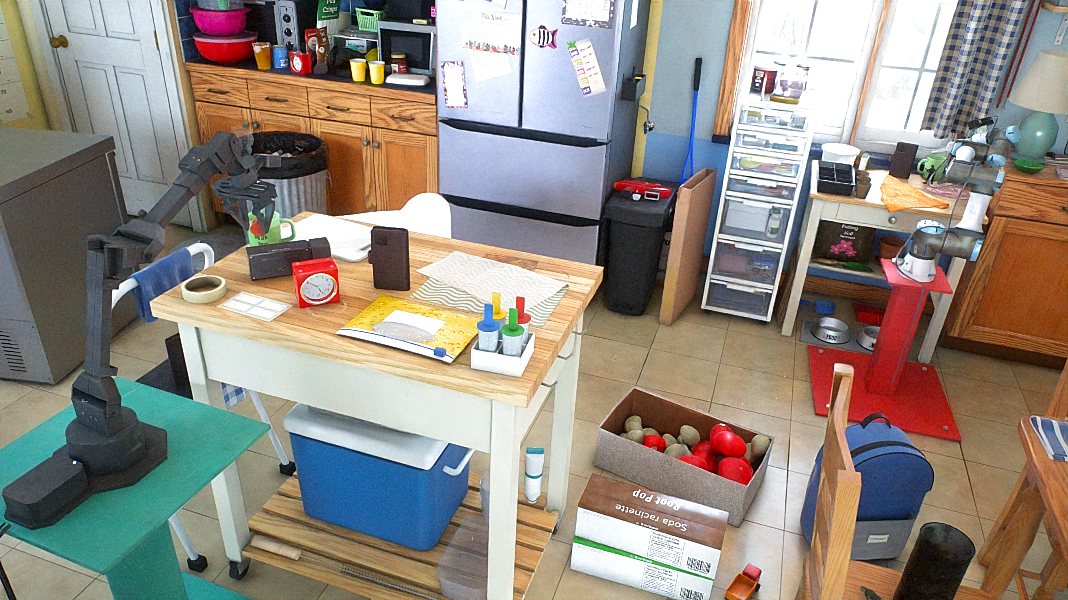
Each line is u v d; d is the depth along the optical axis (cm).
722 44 347.4
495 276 185.0
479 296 175.5
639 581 213.9
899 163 330.8
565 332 165.5
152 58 375.9
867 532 217.3
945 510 249.2
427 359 152.2
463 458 205.3
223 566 215.4
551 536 231.2
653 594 213.7
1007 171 295.9
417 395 158.7
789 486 256.0
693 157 375.3
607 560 214.2
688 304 367.2
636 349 329.0
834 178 313.8
